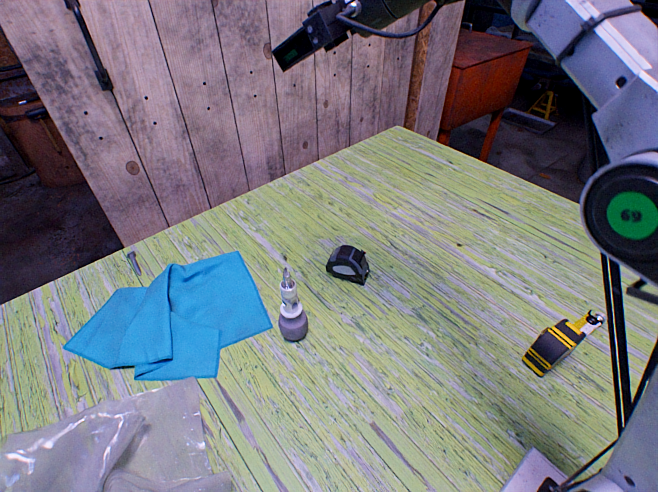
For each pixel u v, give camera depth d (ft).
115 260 2.424
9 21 1.941
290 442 1.554
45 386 1.772
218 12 2.512
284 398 1.698
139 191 2.942
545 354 1.636
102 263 2.407
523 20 0.797
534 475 1.379
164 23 2.368
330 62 3.259
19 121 6.876
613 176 0.630
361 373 1.778
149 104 2.606
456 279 2.204
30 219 7.076
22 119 6.845
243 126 3.138
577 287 2.125
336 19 1.029
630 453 0.803
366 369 1.793
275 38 2.849
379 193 2.895
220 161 3.209
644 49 0.623
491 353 1.832
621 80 0.641
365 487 1.421
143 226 3.144
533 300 2.067
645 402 0.740
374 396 1.691
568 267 2.245
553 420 1.579
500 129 9.255
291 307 1.744
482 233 2.505
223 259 2.309
